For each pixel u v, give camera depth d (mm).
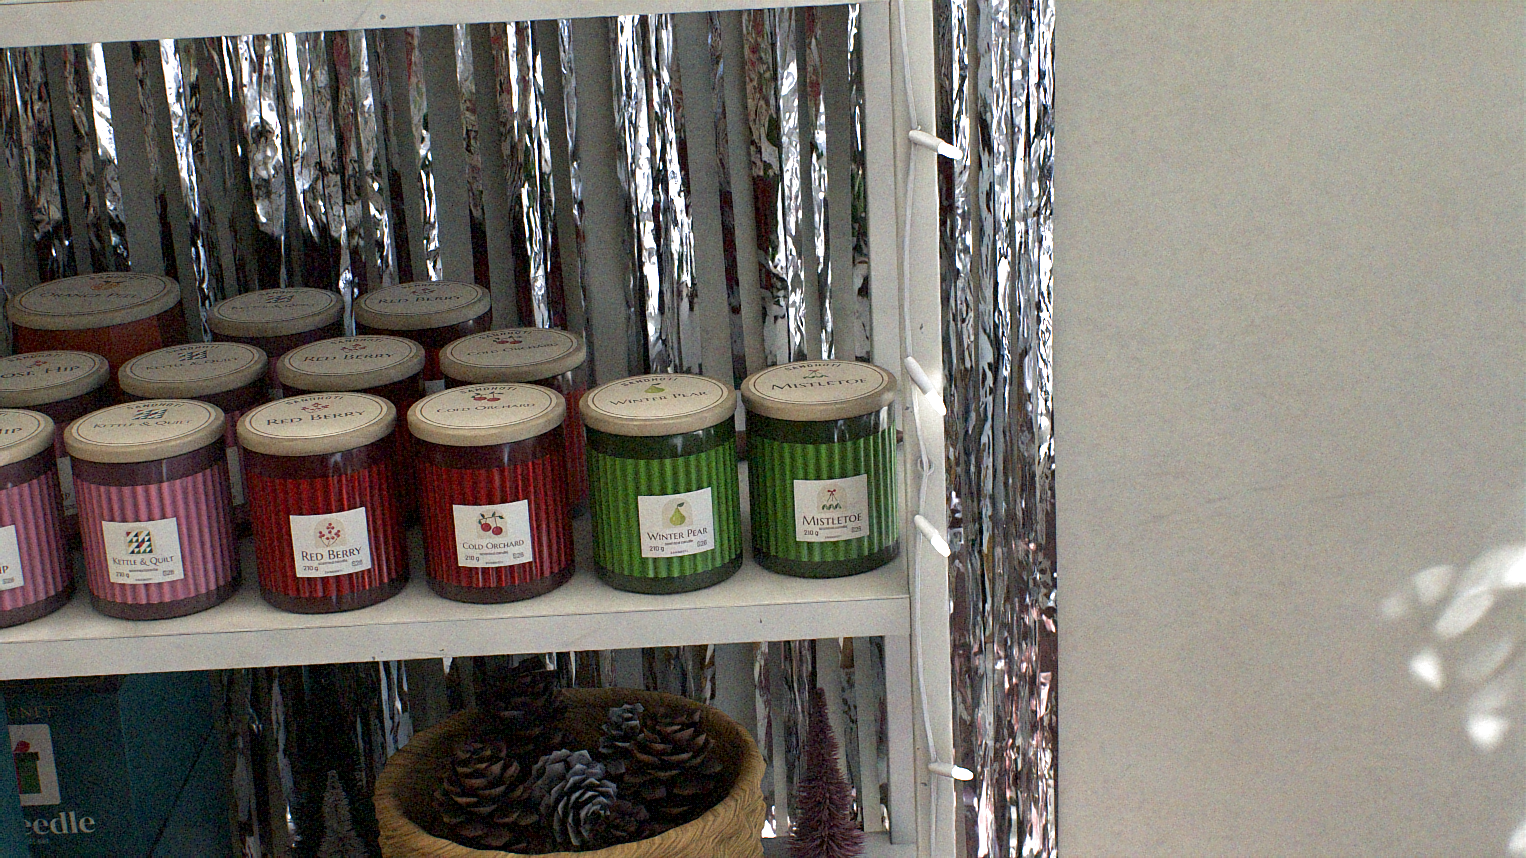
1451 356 1653
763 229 1611
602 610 1273
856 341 1632
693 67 1584
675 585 1286
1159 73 1589
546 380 1362
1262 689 1731
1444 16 1579
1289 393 1660
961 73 1575
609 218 1615
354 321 1623
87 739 1455
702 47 1579
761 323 1640
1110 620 1712
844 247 1623
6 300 1614
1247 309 1641
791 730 1729
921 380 1217
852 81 1572
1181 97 1594
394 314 1467
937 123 1597
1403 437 1671
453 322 1469
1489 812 1764
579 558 1343
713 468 1277
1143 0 1573
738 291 1619
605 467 1278
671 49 1565
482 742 1476
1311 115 1599
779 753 1742
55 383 1369
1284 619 1714
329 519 1269
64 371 1390
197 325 1635
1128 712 1735
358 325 1491
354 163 1593
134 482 1263
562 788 1411
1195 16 1577
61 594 1309
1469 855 1775
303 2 1170
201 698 1637
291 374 1365
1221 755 1747
